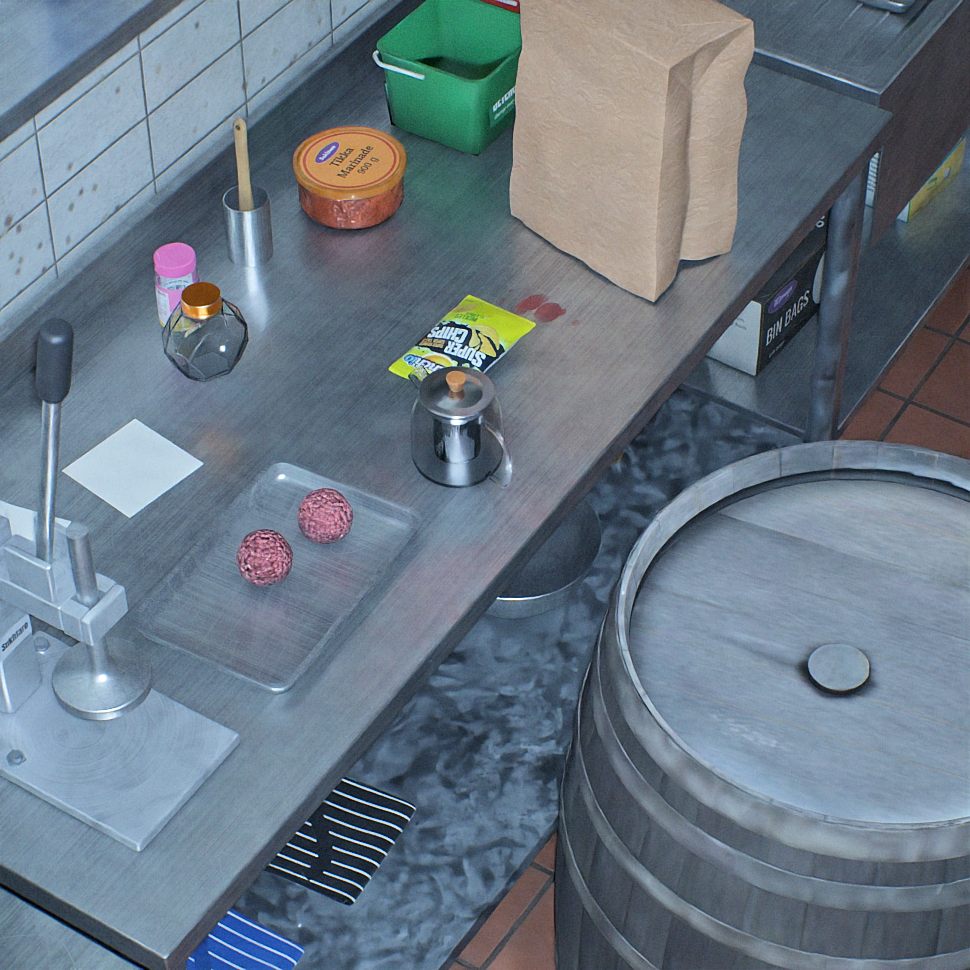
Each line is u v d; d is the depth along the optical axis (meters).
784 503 2.822
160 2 2.485
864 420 4.253
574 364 2.998
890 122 3.380
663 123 2.902
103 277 3.055
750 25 2.920
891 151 3.584
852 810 2.497
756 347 3.988
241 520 2.797
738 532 2.789
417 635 2.676
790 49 3.497
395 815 3.297
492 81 3.226
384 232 3.187
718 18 2.917
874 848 2.428
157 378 2.983
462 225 3.197
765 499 2.827
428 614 2.699
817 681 2.613
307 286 3.108
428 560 2.759
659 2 2.942
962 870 2.454
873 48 3.513
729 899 2.530
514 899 3.518
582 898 2.761
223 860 2.454
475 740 3.411
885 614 2.695
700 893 2.552
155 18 2.488
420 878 3.238
